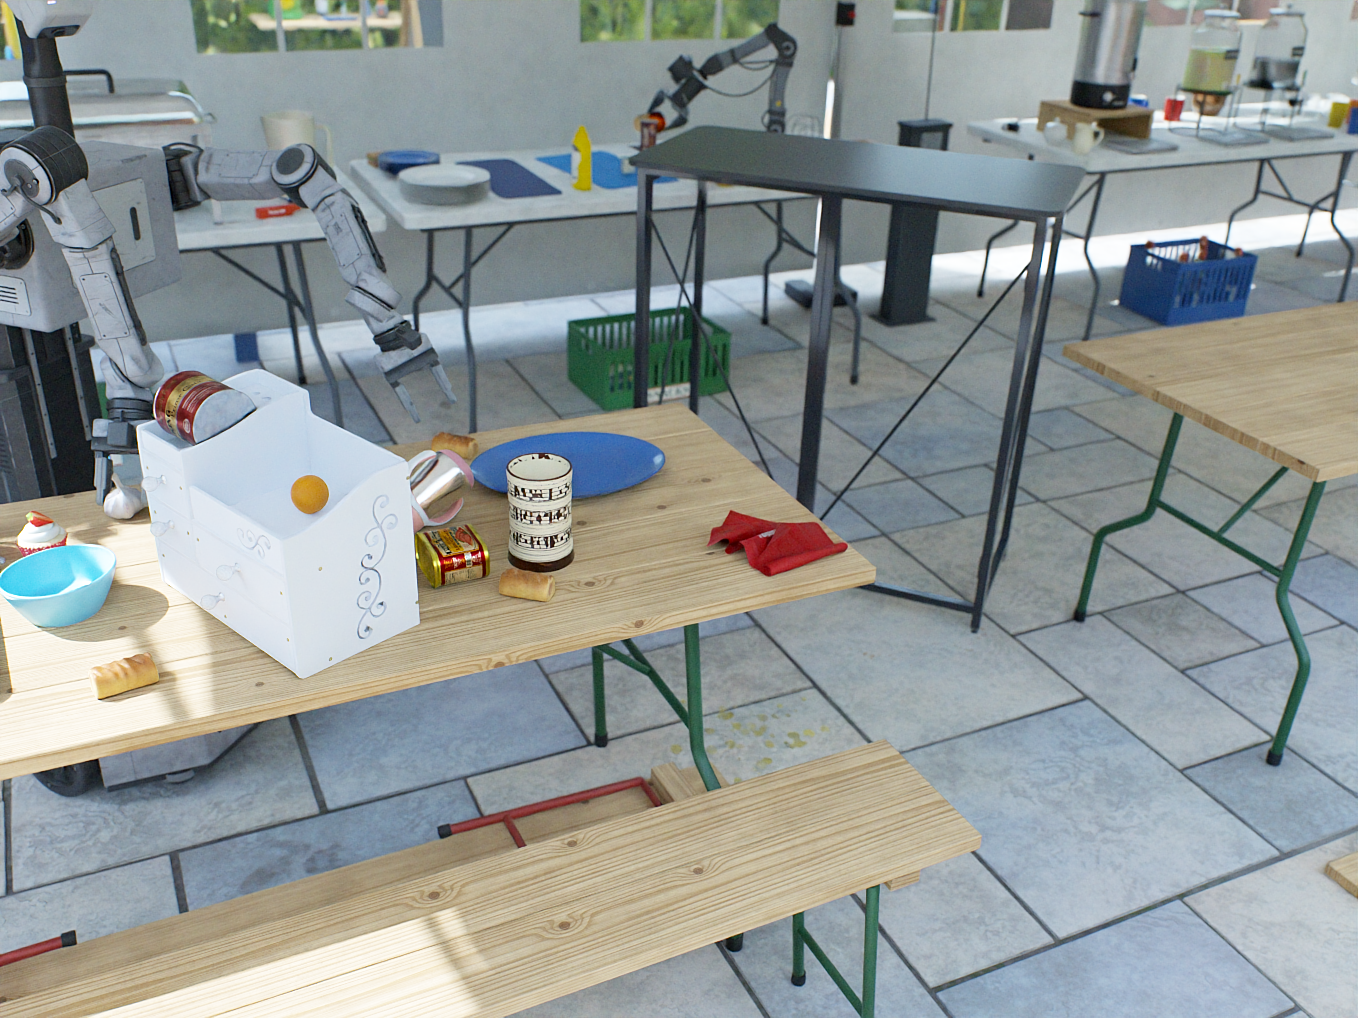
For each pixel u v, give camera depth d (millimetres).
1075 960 2242
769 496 2138
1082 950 2263
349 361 4693
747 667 3014
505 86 4581
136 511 1993
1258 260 6296
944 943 2267
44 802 2519
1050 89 5617
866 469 4008
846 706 2890
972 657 3083
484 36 4475
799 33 4989
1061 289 5765
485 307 5287
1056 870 2440
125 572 1853
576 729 2781
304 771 2628
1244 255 5422
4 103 3200
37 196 1796
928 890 2382
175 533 1737
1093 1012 2141
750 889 1730
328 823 2492
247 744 2700
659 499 2115
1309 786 2688
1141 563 3526
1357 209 7319
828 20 5017
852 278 5813
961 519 3724
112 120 3298
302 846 2433
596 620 1778
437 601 1809
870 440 4208
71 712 1556
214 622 1743
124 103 3304
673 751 2722
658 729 2791
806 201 5333
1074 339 5167
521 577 1813
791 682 2965
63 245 1862
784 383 4636
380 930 1644
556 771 2654
